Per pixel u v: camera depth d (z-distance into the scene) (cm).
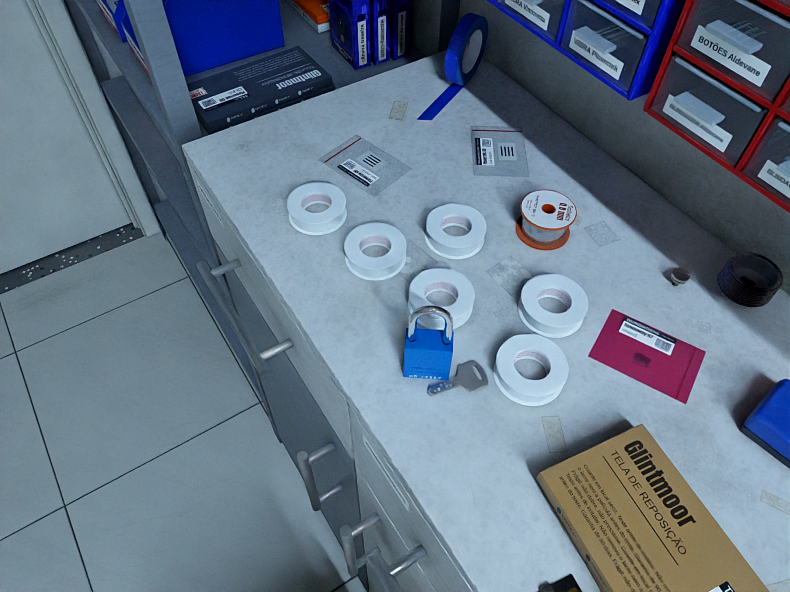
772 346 53.4
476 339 53.4
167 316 158.9
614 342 53.4
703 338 53.8
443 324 53.6
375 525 68.2
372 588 102.1
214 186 64.5
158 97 67.4
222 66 88.3
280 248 59.4
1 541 124.7
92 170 159.7
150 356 151.6
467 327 54.1
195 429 140.0
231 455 136.4
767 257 57.4
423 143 69.3
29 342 153.6
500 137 70.1
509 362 50.0
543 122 71.9
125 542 125.0
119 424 140.5
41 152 149.0
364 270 56.8
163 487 131.9
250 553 124.0
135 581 120.5
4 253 162.0
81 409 142.7
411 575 62.0
